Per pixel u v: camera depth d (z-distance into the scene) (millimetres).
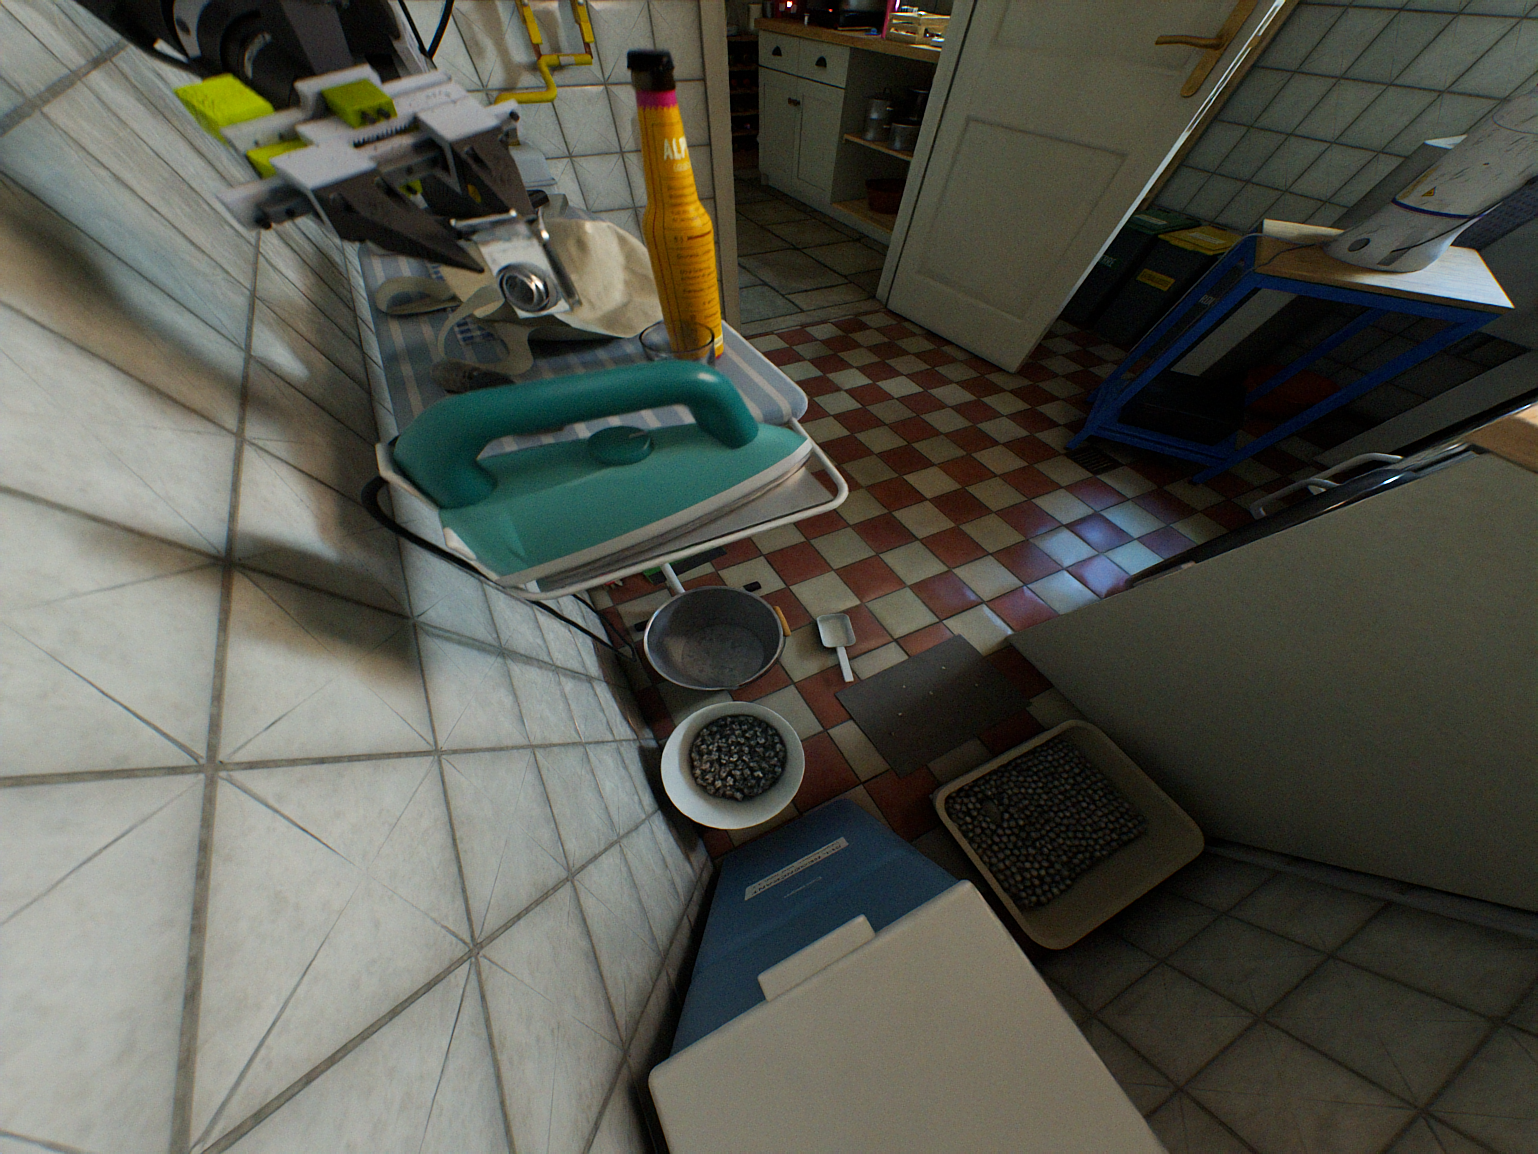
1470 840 534
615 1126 282
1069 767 949
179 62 241
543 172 1125
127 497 218
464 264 274
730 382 261
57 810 143
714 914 568
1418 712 514
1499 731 466
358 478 430
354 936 203
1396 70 1321
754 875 648
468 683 409
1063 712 1035
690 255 338
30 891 130
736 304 1835
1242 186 1686
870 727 1004
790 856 662
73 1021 125
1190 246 1649
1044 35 1203
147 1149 125
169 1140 129
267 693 229
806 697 1046
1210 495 1465
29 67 322
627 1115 297
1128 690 877
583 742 591
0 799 134
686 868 690
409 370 425
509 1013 257
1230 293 1021
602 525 280
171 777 175
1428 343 955
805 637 1137
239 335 379
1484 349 1430
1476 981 486
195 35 216
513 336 400
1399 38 1293
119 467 223
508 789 375
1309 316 1627
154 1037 136
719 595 982
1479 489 399
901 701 1040
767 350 1948
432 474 223
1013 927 805
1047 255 1500
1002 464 1537
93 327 253
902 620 1171
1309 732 628
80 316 250
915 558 1292
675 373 236
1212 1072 509
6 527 171
